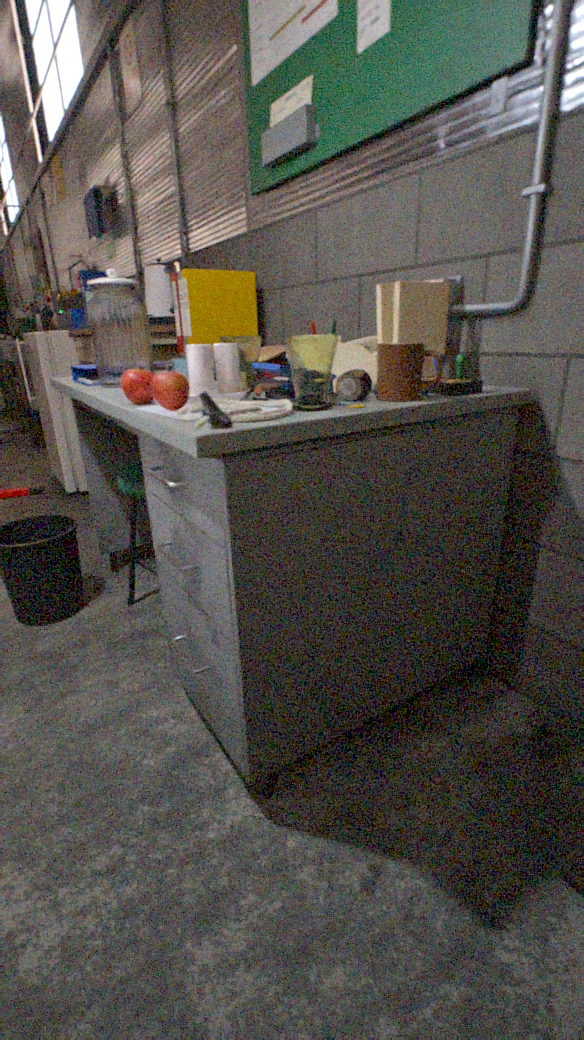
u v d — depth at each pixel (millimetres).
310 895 789
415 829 888
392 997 666
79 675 1317
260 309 1829
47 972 703
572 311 915
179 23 1872
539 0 851
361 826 896
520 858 834
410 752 1049
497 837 870
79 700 1227
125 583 1799
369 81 1167
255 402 849
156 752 1067
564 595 1053
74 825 913
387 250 1256
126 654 1398
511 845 856
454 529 1000
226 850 861
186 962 709
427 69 1035
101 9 2476
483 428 957
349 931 740
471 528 1031
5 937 745
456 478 956
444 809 923
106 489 1776
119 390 1174
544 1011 648
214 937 738
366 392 892
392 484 865
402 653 1025
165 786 986
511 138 940
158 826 907
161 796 965
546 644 1116
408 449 861
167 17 1939
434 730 1104
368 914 761
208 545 794
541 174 891
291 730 905
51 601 1526
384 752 1051
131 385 889
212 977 692
